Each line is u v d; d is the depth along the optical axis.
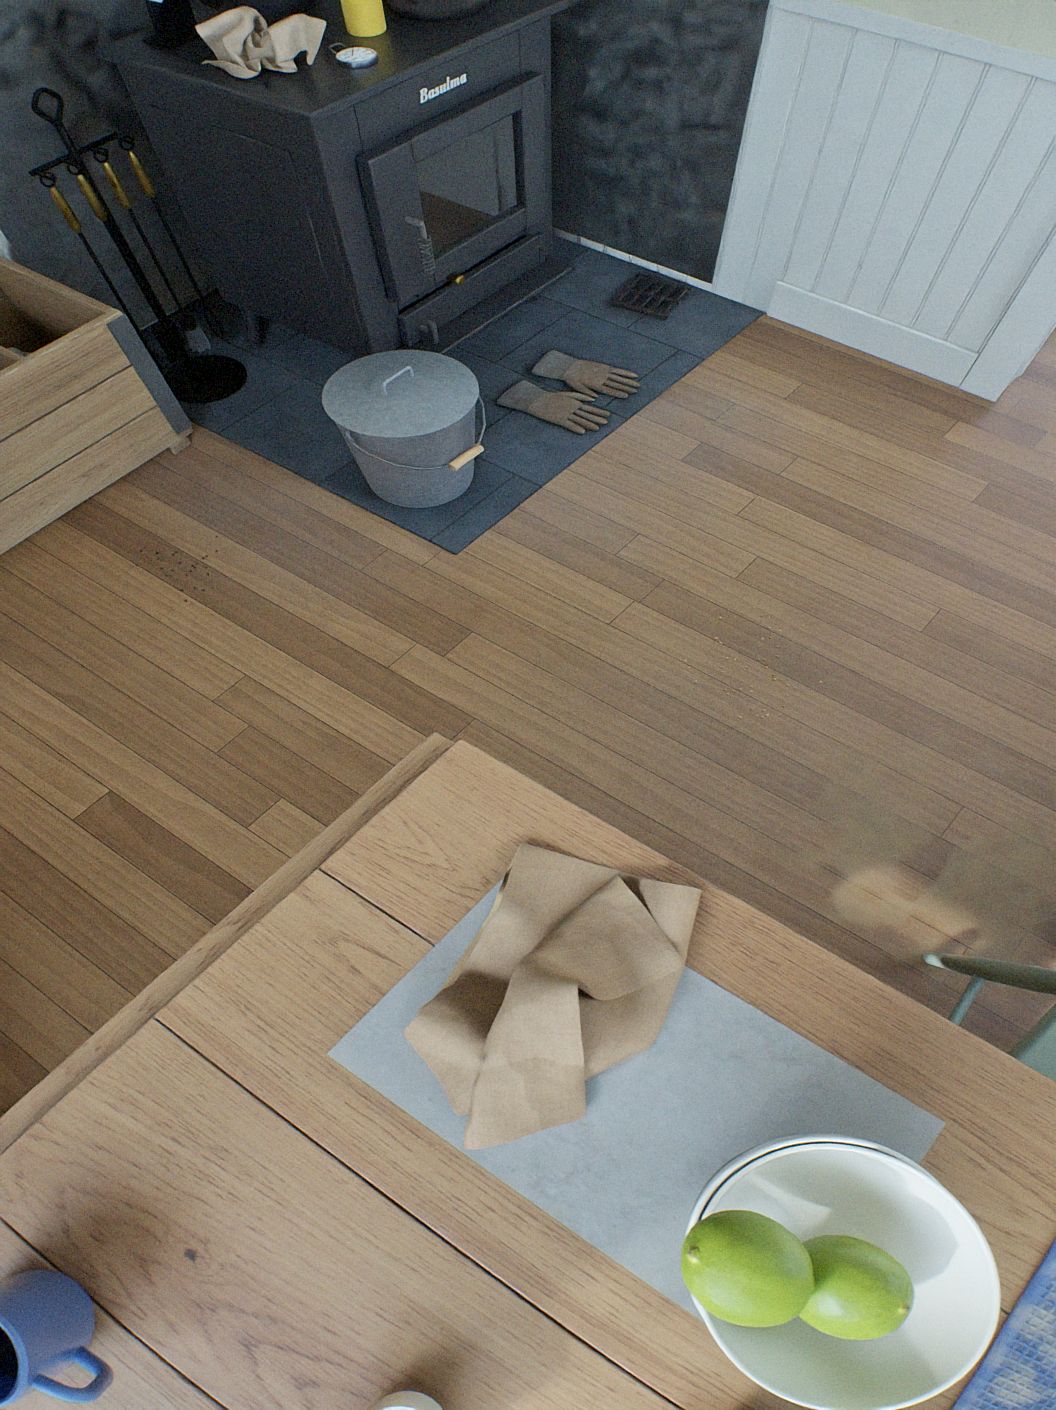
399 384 1.572
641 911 0.646
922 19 1.404
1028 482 1.843
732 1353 0.451
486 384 1.987
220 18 1.274
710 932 0.657
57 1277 0.534
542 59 1.554
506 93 1.504
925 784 1.491
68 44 1.529
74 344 1.535
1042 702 1.571
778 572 1.723
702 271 2.098
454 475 1.722
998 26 1.350
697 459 1.879
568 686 1.594
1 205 1.648
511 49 1.484
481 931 0.656
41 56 1.510
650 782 1.497
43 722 1.563
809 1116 0.591
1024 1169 0.573
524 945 0.636
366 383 1.580
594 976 0.620
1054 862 1.418
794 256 1.952
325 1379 0.516
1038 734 1.538
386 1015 0.627
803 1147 0.494
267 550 1.759
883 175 1.680
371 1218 0.562
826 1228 0.512
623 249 2.176
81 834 1.454
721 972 0.642
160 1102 0.599
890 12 1.422
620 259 2.247
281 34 1.283
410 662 1.622
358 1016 0.628
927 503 1.813
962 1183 0.569
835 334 2.060
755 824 1.457
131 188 1.821
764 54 1.604
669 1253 0.550
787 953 0.649
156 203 1.612
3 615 1.684
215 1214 0.563
